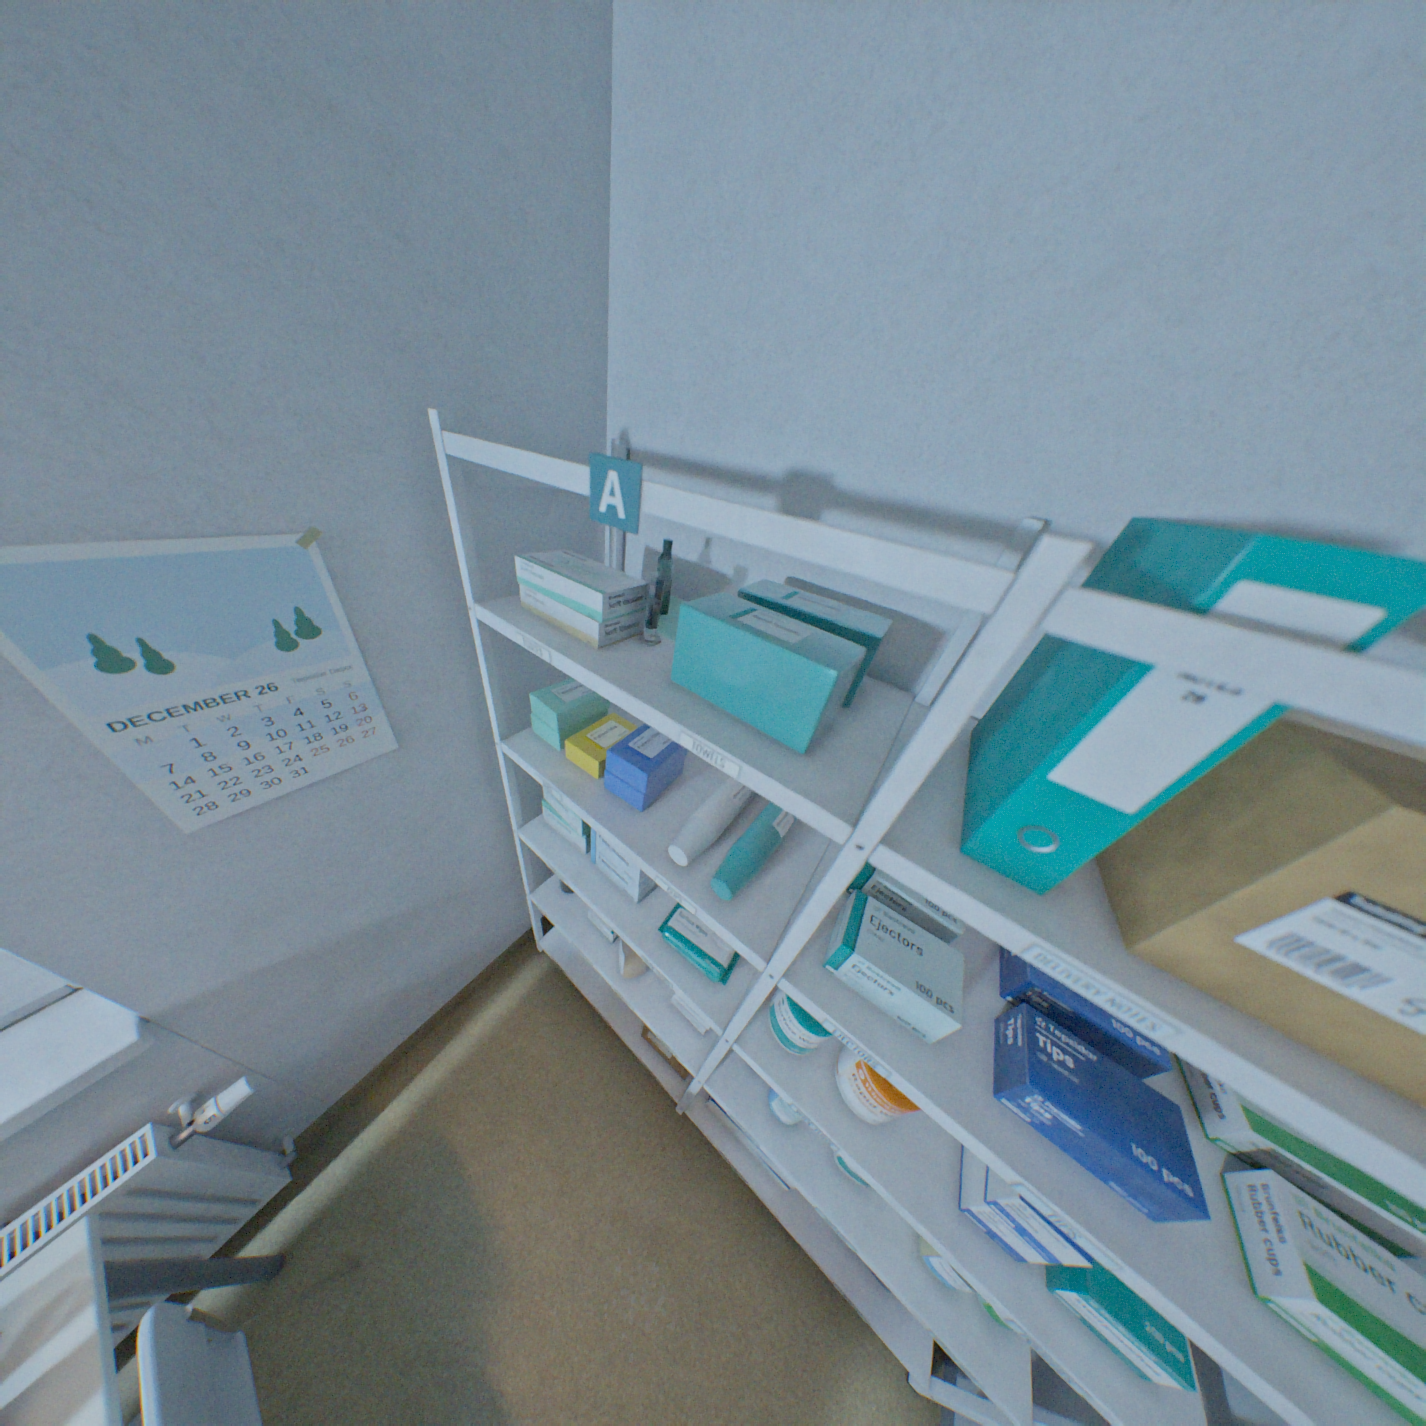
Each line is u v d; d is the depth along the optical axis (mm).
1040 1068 488
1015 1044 525
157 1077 730
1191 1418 535
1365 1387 375
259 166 411
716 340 664
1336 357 356
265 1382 863
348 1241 1020
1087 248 412
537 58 535
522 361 683
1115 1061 551
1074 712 316
